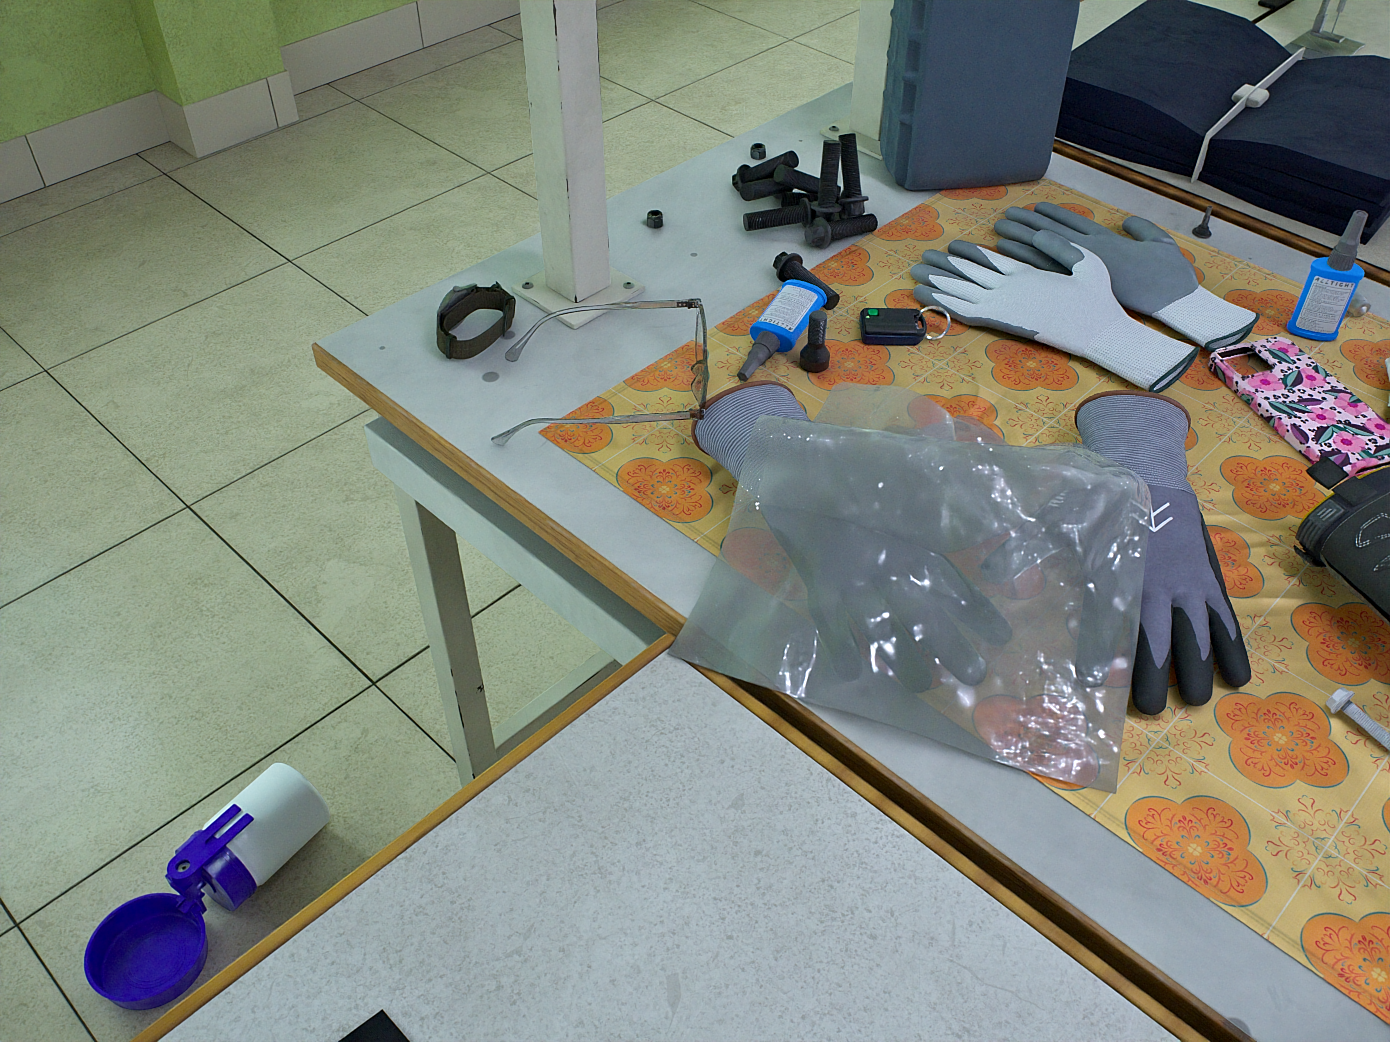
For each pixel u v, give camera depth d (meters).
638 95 2.981
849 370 0.964
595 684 1.483
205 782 1.570
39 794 1.554
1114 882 0.649
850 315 1.018
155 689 1.676
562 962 0.615
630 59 3.128
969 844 0.674
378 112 2.909
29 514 1.918
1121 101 1.184
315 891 1.462
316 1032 0.588
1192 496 0.822
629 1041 0.587
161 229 2.525
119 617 1.768
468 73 3.061
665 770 0.697
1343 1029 0.593
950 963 0.616
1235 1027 0.595
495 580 1.827
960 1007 0.600
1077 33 1.436
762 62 3.122
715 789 0.689
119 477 1.982
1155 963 0.617
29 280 2.387
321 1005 0.598
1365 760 0.705
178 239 2.497
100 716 1.642
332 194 2.631
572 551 0.839
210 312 2.314
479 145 2.792
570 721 0.723
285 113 2.840
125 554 1.858
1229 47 1.270
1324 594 0.797
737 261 1.077
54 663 1.706
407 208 2.593
